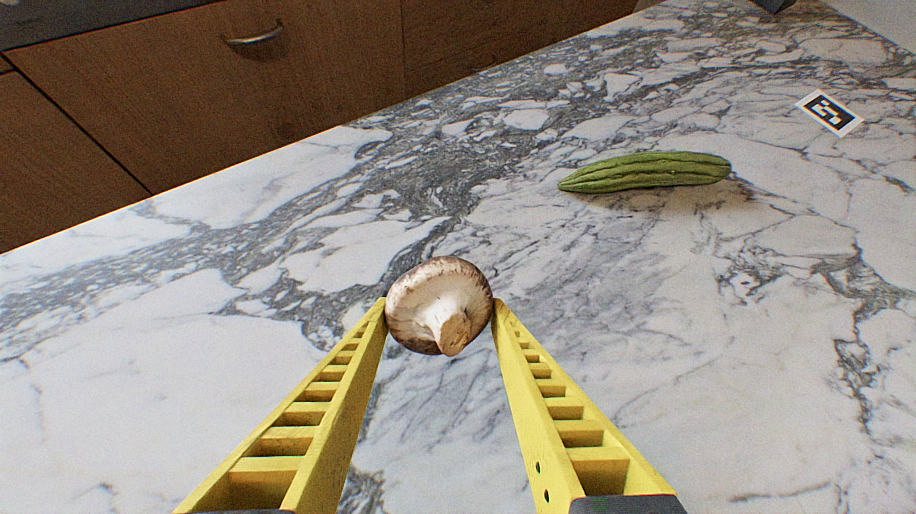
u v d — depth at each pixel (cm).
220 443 23.4
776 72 52.0
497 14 94.4
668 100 46.0
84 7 48.0
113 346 25.4
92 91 55.0
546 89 44.3
